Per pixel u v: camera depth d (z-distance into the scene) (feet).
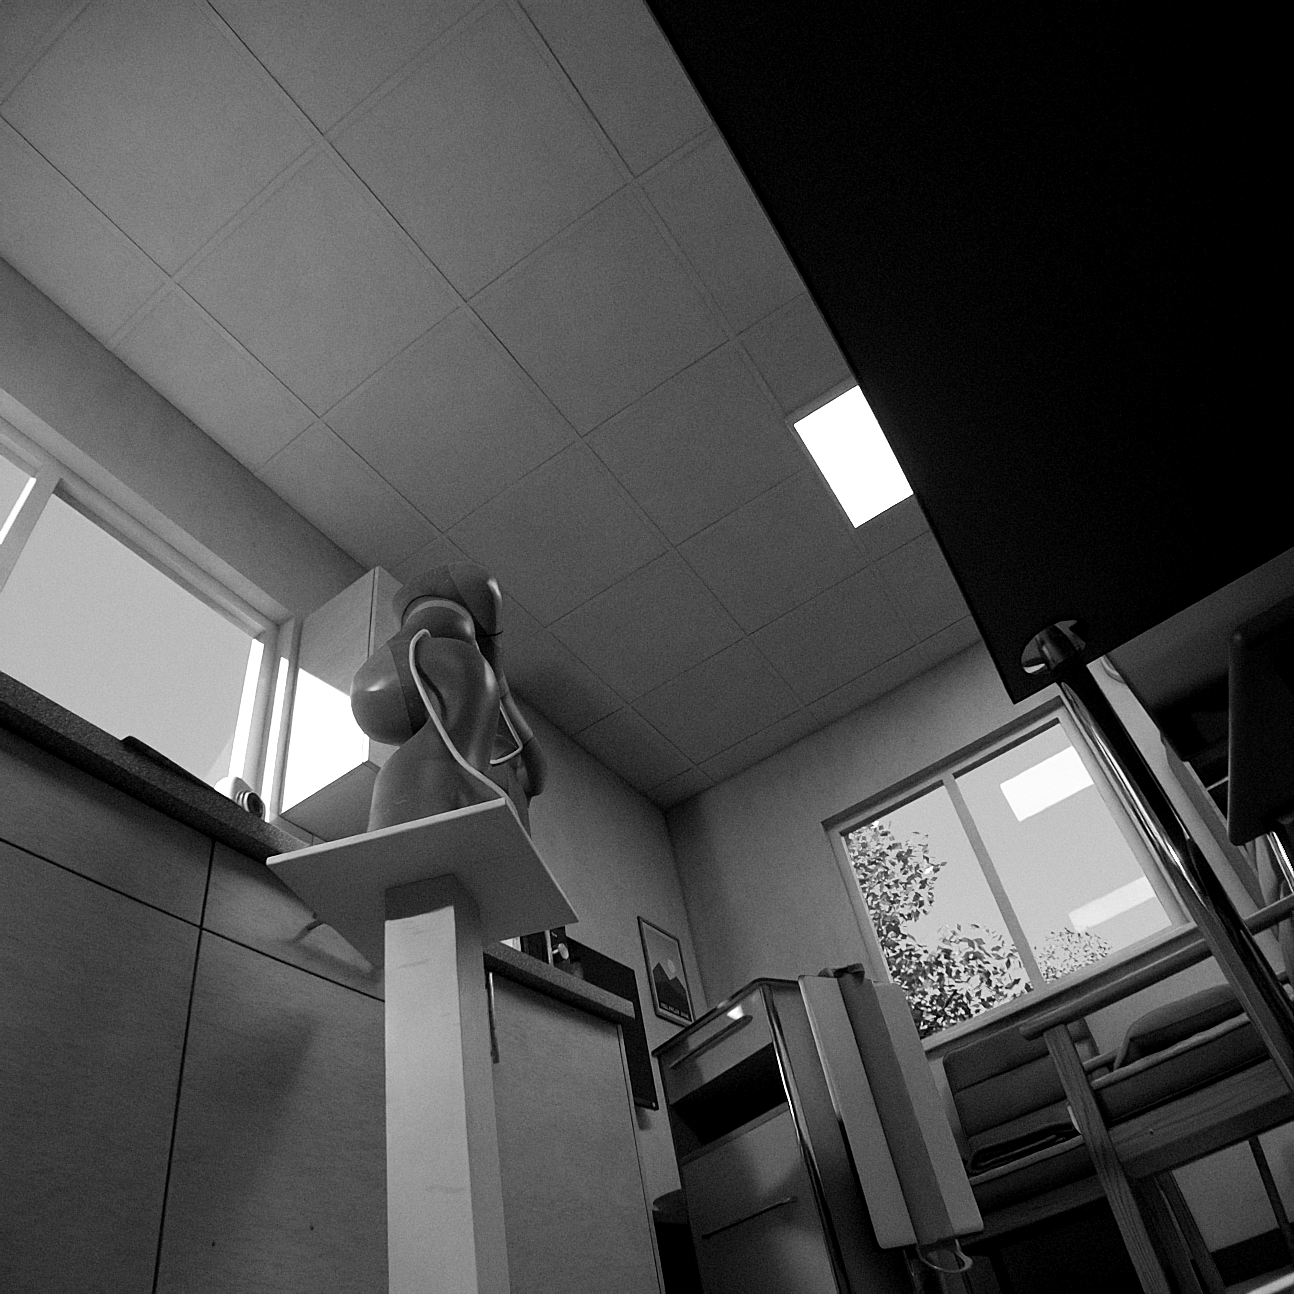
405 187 7.333
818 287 2.098
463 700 4.378
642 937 11.666
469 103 6.949
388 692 4.418
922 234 2.039
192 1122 3.163
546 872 3.862
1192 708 3.242
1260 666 1.998
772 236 8.287
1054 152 1.936
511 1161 4.640
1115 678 11.596
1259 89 1.885
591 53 6.847
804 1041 6.173
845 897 12.163
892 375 2.312
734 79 1.723
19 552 6.098
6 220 6.726
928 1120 5.843
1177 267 2.207
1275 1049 2.160
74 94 6.215
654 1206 8.707
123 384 7.708
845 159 1.882
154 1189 2.887
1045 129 1.893
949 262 2.103
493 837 3.603
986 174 1.953
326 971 4.225
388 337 8.287
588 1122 5.446
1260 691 2.081
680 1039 6.858
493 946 5.365
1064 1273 8.286
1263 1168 6.756
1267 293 2.310
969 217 2.025
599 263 8.186
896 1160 5.395
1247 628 1.941
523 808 4.179
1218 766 9.908
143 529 7.446
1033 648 3.235
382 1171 3.847
